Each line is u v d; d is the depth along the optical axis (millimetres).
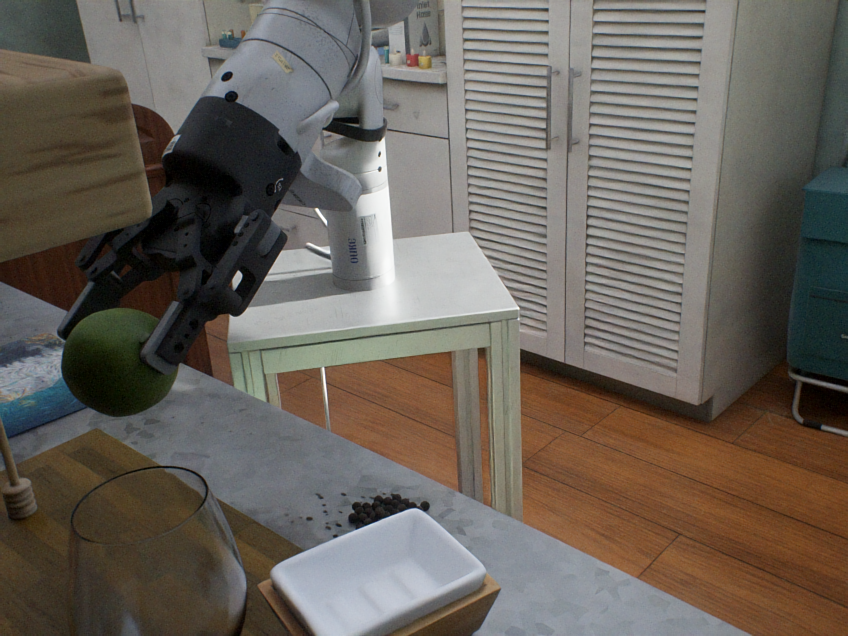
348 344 1192
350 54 605
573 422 2424
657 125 2128
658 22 2055
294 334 1173
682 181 2137
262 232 520
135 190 118
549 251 2458
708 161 2069
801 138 2376
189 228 536
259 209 524
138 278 576
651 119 2140
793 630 1729
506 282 2609
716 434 2340
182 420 857
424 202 2717
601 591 618
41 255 2025
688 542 1961
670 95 2080
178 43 3279
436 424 2449
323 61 585
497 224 2567
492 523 689
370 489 737
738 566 1889
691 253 2174
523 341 2637
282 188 574
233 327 1202
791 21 2148
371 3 643
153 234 560
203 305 514
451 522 692
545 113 2324
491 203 2544
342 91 629
